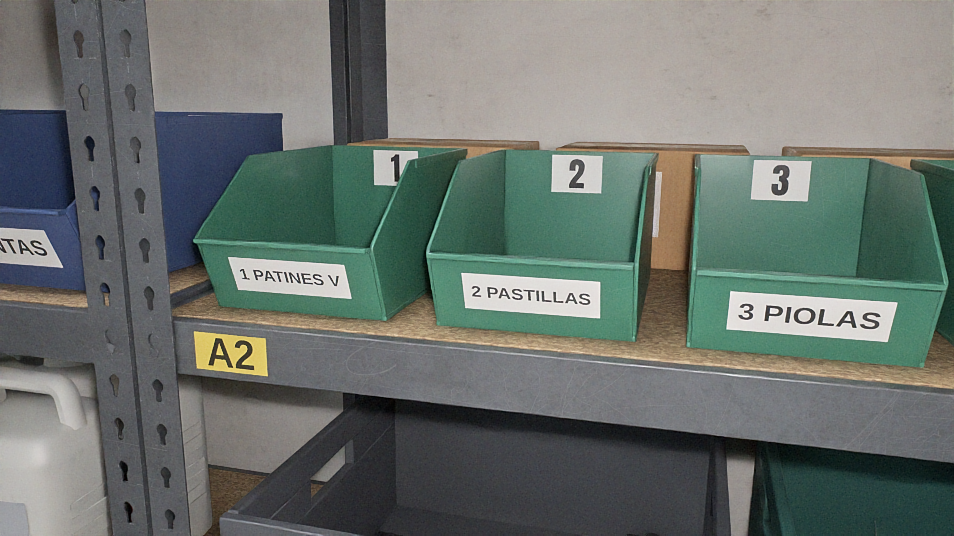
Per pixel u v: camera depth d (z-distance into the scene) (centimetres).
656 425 50.9
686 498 92.1
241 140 85.8
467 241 64.5
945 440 46.3
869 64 83.9
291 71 102.4
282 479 73.1
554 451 95.6
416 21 96.4
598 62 91.5
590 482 95.1
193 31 105.0
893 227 58.3
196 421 93.2
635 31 89.7
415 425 100.2
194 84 106.7
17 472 71.6
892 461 85.3
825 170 68.4
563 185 75.0
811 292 48.8
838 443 48.0
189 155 77.2
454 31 95.4
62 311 62.4
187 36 105.4
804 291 48.9
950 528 85.1
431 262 55.2
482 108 96.5
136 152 59.3
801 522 89.5
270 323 58.8
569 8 91.1
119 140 57.1
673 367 50.0
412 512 101.8
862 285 46.9
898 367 49.9
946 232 57.0
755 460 88.7
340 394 111.0
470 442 98.5
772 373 49.0
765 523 77.1
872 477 86.2
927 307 47.4
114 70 56.0
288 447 115.4
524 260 52.4
